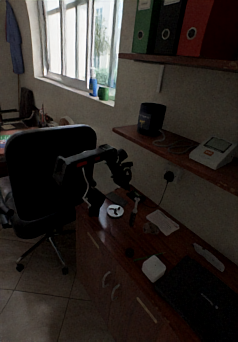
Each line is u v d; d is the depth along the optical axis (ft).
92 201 3.295
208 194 2.874
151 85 3.241
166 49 1.825
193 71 2.609
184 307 2.060
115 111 4.186
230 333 1.942
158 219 3.356
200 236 3.168
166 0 1.700
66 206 4.013
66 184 2.452
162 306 2.128
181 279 2.353
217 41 1.672
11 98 10.226
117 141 4.387
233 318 2.042
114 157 2.895
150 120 2.706
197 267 2.521
